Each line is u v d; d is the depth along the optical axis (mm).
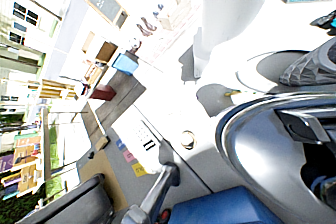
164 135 288
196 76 253
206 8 106
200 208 189
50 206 254
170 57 1182
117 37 1987
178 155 263
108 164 421
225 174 199
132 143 358
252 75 196
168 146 279
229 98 212
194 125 245
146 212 136
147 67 1382
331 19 146
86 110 2363
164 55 1239
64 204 269
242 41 149
